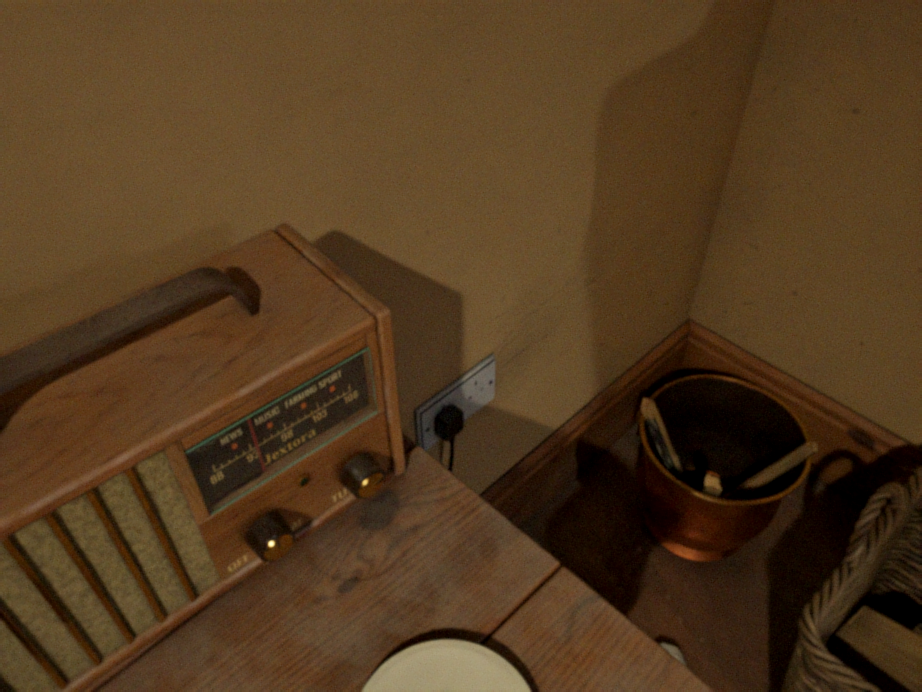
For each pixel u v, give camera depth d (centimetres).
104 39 52.0
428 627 56.5
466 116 81.1
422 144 78.5
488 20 76.3
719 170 133.8
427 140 78.8
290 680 54.0
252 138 64.0
